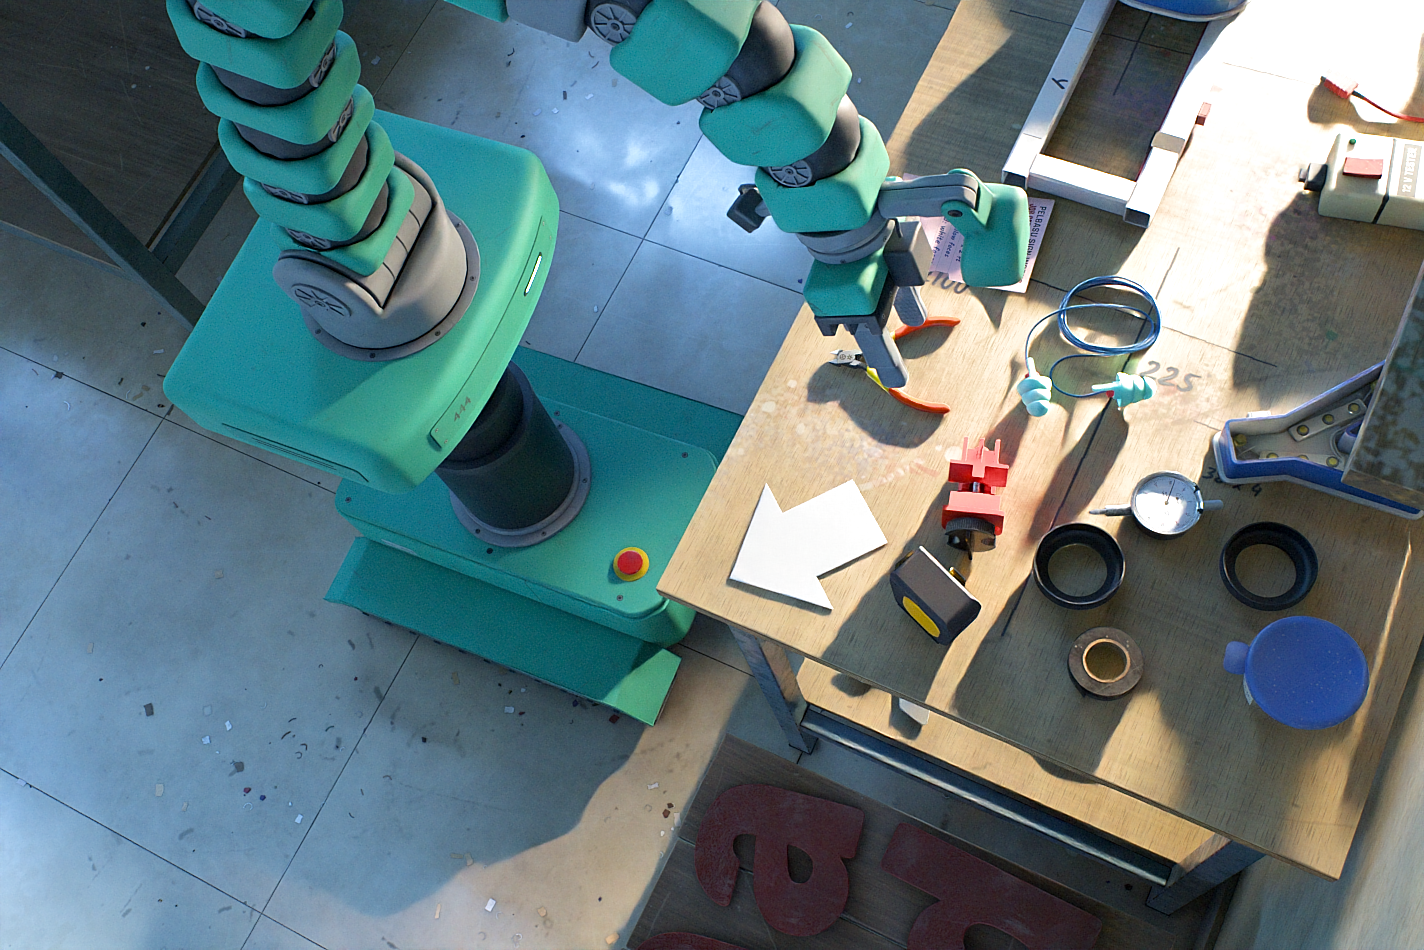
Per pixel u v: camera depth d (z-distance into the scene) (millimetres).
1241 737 1134
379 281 1287
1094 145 1360
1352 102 1335
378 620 2141
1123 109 1370
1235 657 1102
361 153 1177
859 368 1310
